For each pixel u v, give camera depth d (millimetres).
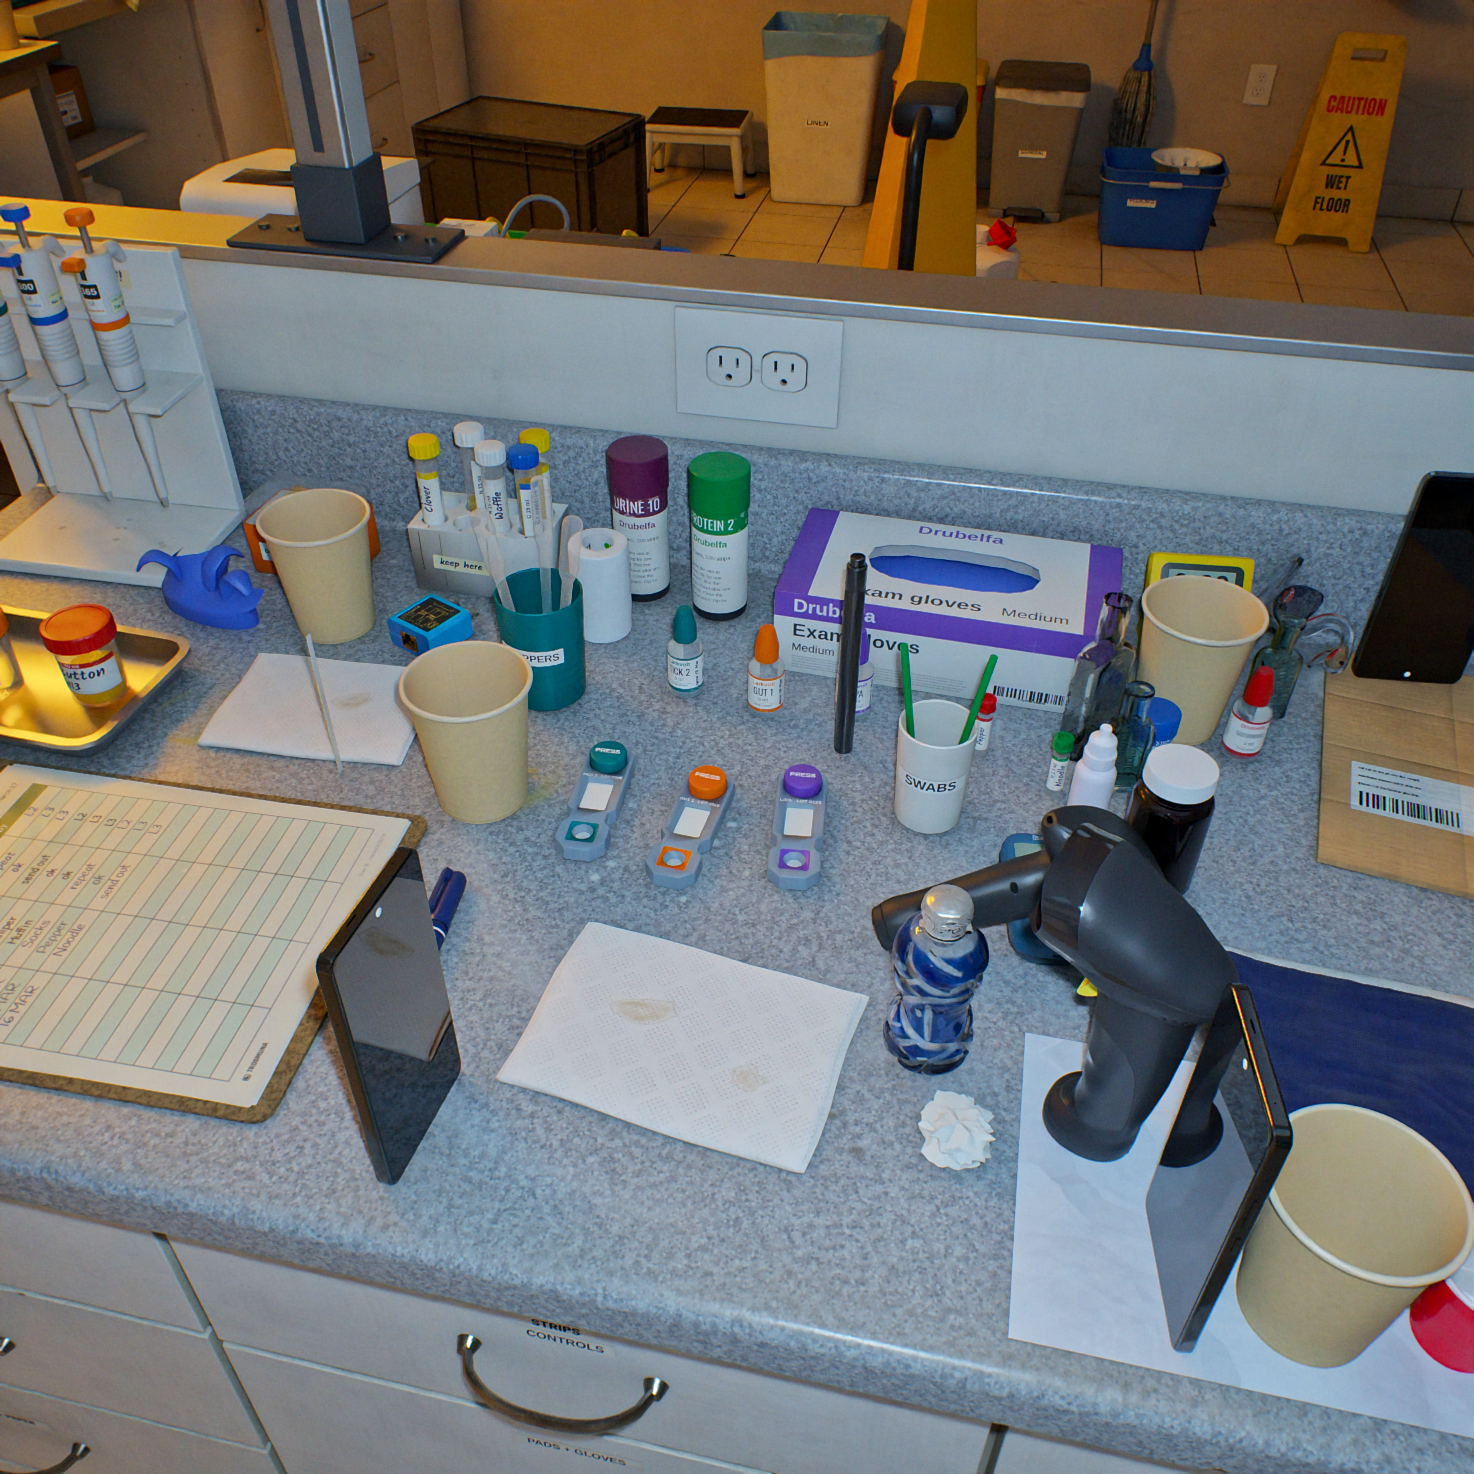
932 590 904
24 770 848
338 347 1038
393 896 557
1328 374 882
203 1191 618
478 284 978
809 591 903
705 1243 598
